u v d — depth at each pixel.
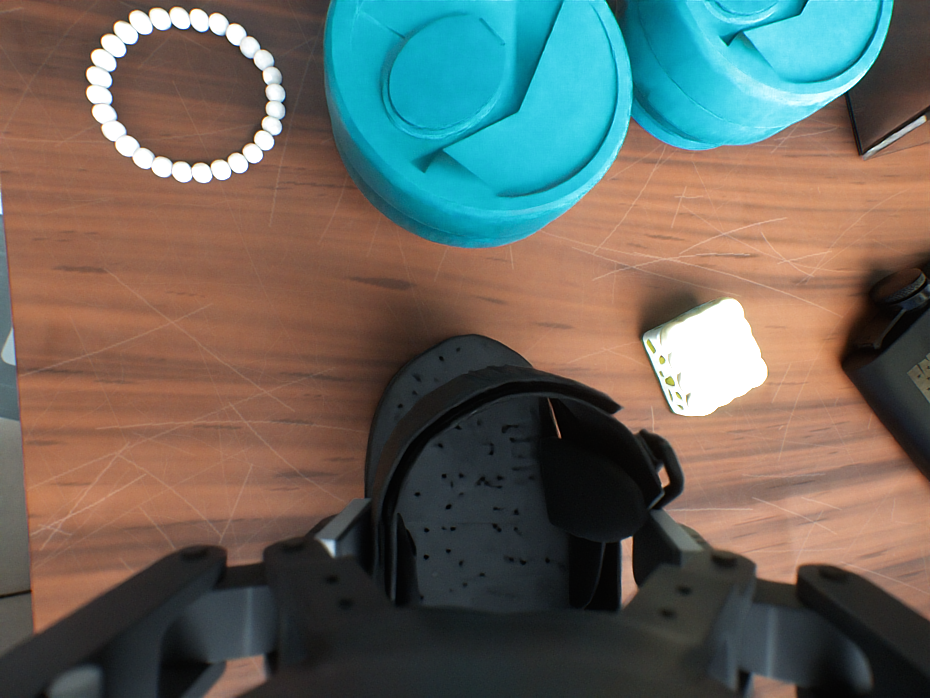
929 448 0.254
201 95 0.201
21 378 0.181
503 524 0.189
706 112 0.206
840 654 0.094
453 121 0.159
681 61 0.193
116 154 0.193
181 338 0.194
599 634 0.064
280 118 0.204
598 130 0.172
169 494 0.190
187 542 0.190
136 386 0.189
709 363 0.220
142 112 0.196
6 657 0.071
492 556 0.188
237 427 0.196
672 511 0.237
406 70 0.156
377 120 0.157
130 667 0.079
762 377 0.226
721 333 0.223
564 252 0.232
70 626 0.078
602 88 0.172
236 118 0.203
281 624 0.089
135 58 0.196
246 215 0.202
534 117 0.167
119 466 0.186
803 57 0.195
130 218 0.192
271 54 0.208
